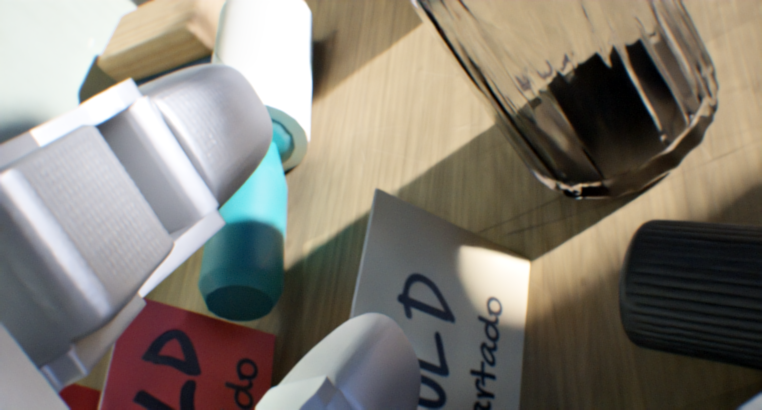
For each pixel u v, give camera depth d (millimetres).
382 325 157
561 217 315
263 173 386
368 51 454
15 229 83
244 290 349
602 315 282
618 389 265
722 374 248
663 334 223
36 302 86
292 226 410
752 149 283
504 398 280
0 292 86
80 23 604
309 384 136
